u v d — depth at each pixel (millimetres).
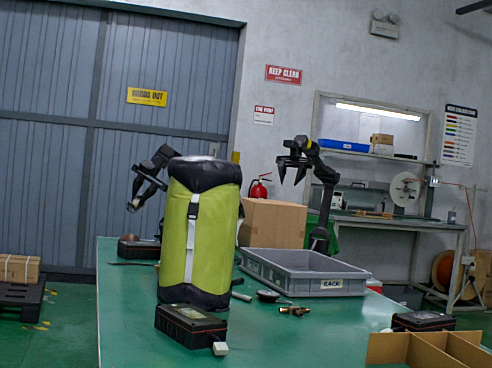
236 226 1225
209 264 1167
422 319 1111
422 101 5028
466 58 5142
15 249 4395
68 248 4519
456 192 5209
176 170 1169
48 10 4316
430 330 1100
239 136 4565
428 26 4997
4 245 4358
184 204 1164
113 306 1134
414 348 932
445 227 4286
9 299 3123
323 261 1708
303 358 945
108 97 4522
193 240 1152
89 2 4278
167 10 4365
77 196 4511
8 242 4375
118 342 919
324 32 4707
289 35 4621
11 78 4287
